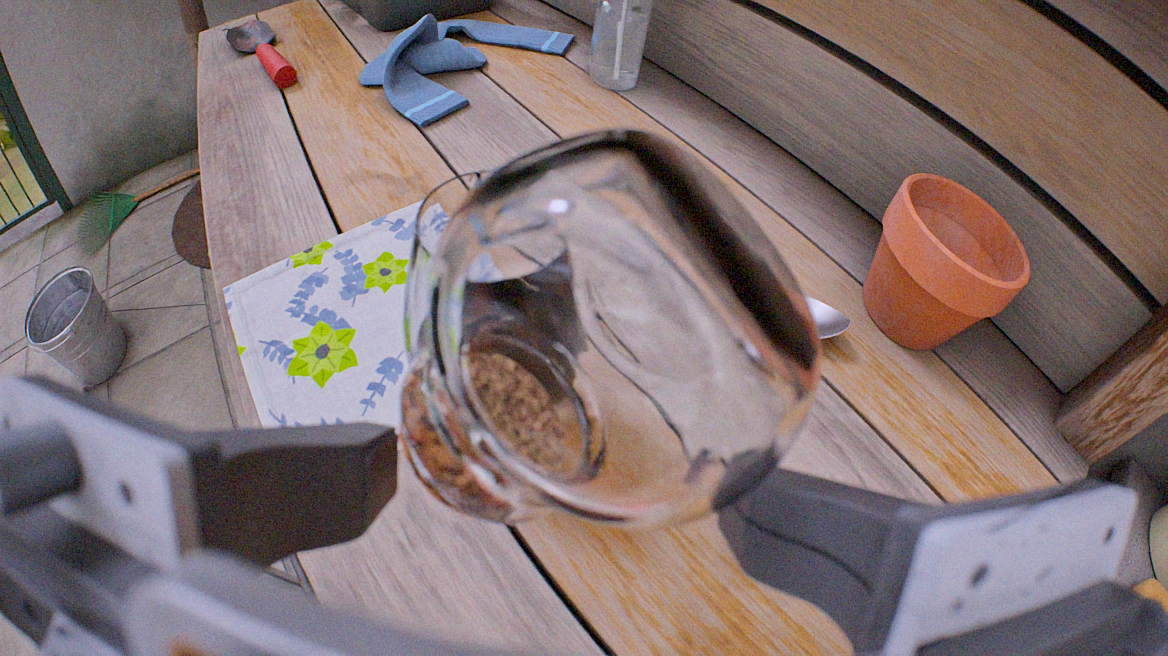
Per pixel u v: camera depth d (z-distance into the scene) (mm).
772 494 90
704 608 217
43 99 975
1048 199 325
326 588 191
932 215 364
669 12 540
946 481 280
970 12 294
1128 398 257
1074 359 322
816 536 82
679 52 558
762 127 515
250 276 301
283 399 250
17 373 831
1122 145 237
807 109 461
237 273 301
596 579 222
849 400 316
